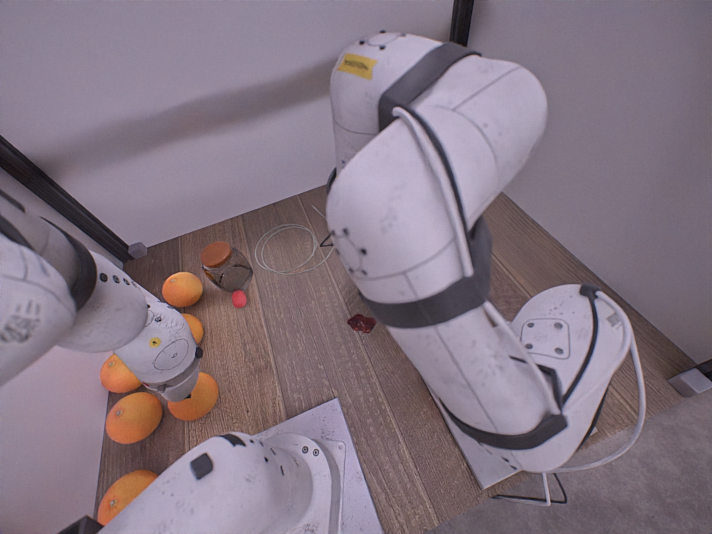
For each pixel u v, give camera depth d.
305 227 0.758
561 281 0.588
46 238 0.222
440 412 0.483
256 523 0.231
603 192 0.513
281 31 0.562
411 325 0.165
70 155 0.586
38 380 0.460
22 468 0.399
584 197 0.548
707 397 1.041
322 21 0.574
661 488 0.924
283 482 0.276
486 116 0.165
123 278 0.295
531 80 0.186
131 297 0.294
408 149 0.151
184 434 0.513
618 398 0.464
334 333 0.585
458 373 0.176
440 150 0.146
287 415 0.510
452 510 0.413
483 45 0.637
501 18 0.574
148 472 0.447
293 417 0.496
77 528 0.228
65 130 0.555
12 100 0.503
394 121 0.188
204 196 0.746
